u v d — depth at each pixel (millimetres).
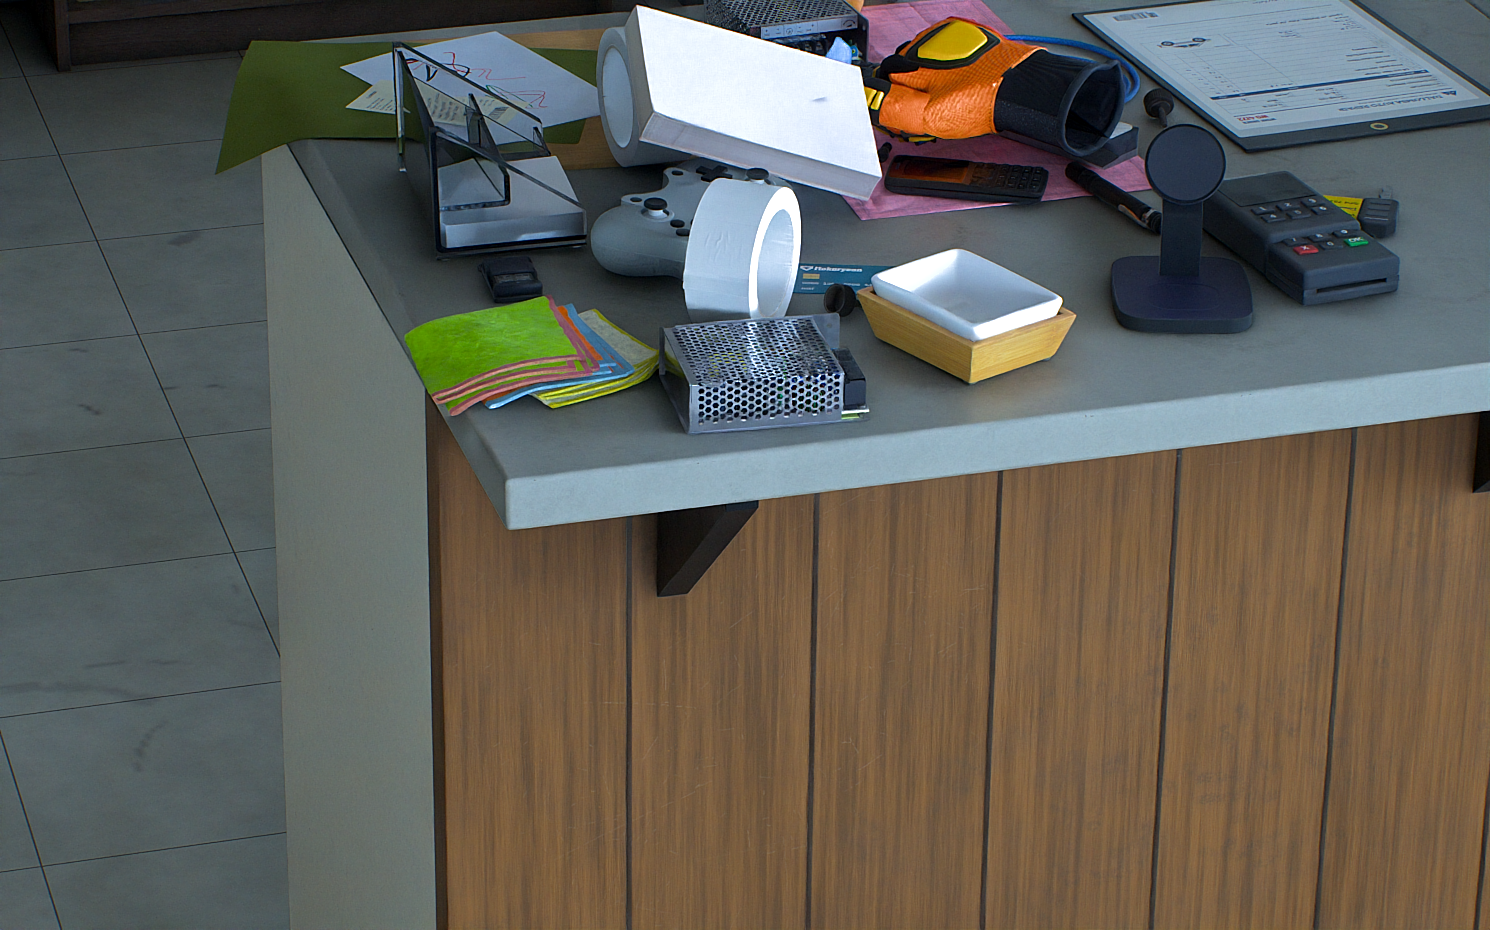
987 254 3310
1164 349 3158
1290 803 3505
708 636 3285
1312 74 3652
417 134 3329
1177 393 3091
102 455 5113
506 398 3056
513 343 3098
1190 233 3235
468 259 3290
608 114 3469
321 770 3780
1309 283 3216
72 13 6195
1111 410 3068
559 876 3334
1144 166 3217
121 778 4443
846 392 3045
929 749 3384
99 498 5012
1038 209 3390
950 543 3312
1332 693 3471
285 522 3811
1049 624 3368
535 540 3208
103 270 5596
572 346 3096
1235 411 3097
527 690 3259
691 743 3319
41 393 5263
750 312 3121
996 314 3152
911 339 3126
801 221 3363
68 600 4787
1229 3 3805
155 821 4367
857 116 3391
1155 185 3212
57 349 5377
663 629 3271
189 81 6199
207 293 5535
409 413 3238
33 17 6419
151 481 5053
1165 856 3491
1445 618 3473
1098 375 3117
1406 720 3504
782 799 3364
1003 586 3342
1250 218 3285
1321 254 3240
